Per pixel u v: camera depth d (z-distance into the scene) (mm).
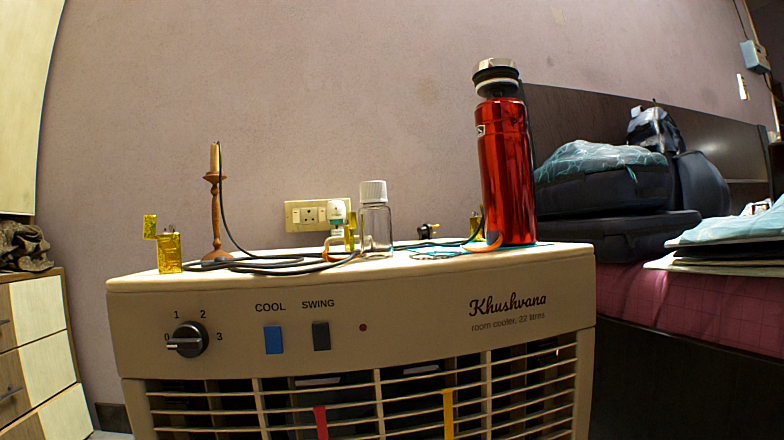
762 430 269
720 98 1403
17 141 658
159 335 280
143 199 847
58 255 773
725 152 1271
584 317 375
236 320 298
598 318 623
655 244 567
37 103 730
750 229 305
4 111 594
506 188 420
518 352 398
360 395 410
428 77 1040
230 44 918
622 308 582
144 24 858
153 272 340
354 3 1003
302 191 946
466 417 347
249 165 918
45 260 698
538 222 860
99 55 822
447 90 1051
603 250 592
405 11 1037
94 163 814
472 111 1065
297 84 956
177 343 260
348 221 559
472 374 452
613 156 613
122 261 823
